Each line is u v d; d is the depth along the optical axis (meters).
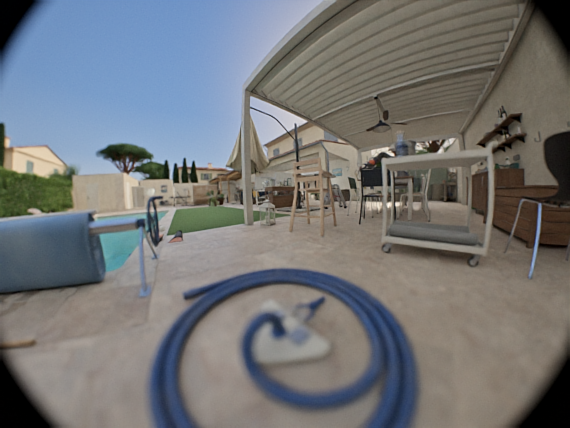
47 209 2.168
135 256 0.940
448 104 1.898
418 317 0.361
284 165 9.418
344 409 0.153
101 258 0.565
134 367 0.182
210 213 4.290
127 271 0.688
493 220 0.917
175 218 3.356
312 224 2.207
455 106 1.821
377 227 1.748
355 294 0.538
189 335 0.363
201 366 0.260
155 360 0.213
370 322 0.375
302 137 9.837
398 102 2.309
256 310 0.530
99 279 0.504
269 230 1.946
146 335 0.307
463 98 1.530
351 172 7.527
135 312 0.391
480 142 1.671
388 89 1.960
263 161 3.076
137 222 0.702
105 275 0.571
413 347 0.258
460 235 0.592
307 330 0.395
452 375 0.125
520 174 0.724
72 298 0.285
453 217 1.759
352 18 0.903
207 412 0.140
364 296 0.526
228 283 0.666
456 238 0.609
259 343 0.347
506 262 0.377
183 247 1.269
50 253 0.264
